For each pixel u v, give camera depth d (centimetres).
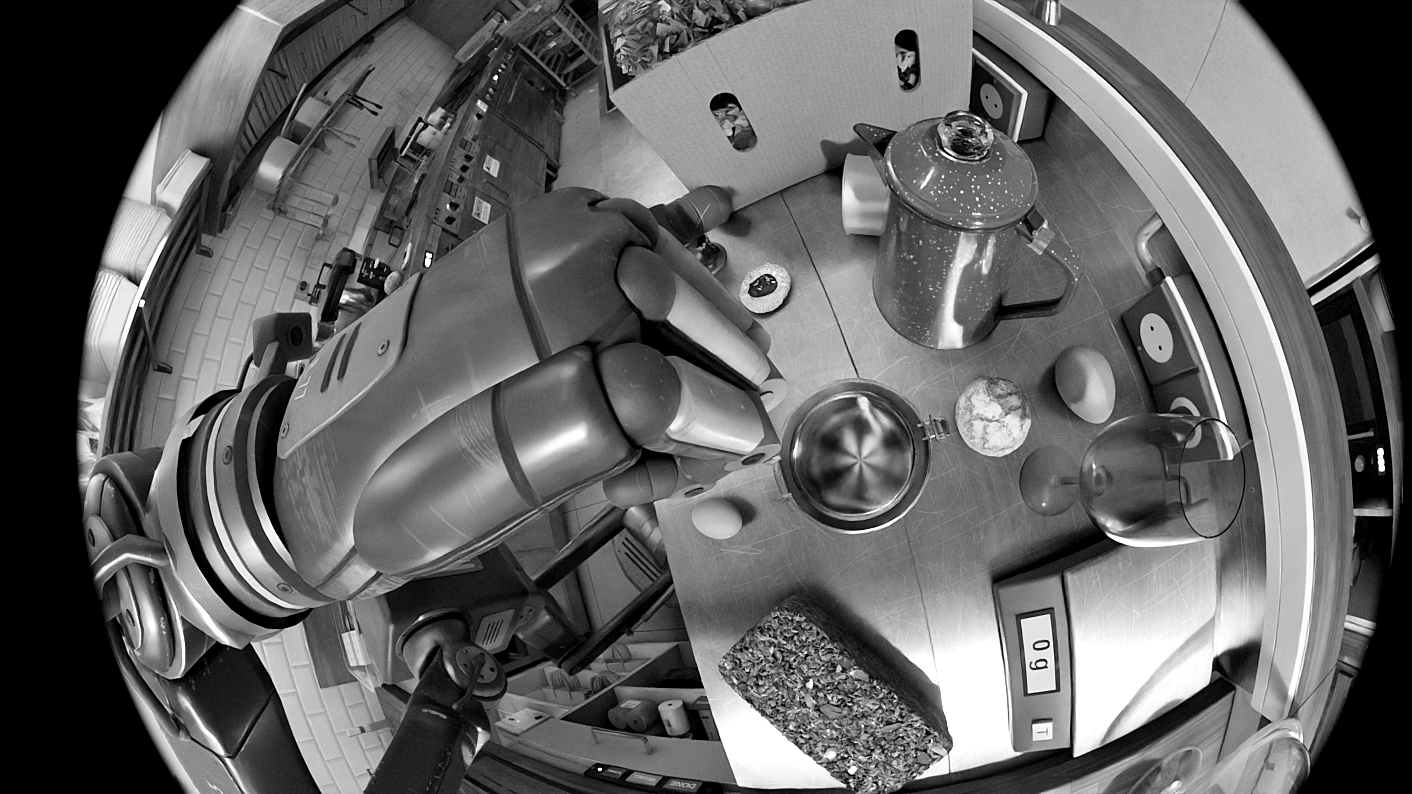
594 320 5.0
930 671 31.3
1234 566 15.7
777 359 41.2
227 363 54.5
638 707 81.9
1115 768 16.3
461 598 39.0
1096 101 16.8
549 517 158.4
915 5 18.0
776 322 41.7
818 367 39.4
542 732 61.4
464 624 37.0
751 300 41.1
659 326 6.2
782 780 34.8
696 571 42.1
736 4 21.7
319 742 49.1
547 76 207.8
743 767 36.8
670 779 42.5
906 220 21.9
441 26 137.9
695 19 20.9
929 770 28.9
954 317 28.7
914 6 18.2
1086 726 18.8
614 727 84.6
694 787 39.9
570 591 153.8
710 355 7.3
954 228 19.0
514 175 162.9
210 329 44.5
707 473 8.7
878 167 24.7
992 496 31.5
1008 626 26.9
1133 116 13.6
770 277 40.7
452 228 118.4
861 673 28.8
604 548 157.6
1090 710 19.1
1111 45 12.7
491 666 34.6
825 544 37.1
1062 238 29.7
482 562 47.2
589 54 192.5
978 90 29.8
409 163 145.3
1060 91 20.5
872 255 38.2
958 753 28.1
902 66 26.6
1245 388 13.2
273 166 50.2
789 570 38.2
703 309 6.6
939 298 27.0
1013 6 17.3
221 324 49.9
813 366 39.6
